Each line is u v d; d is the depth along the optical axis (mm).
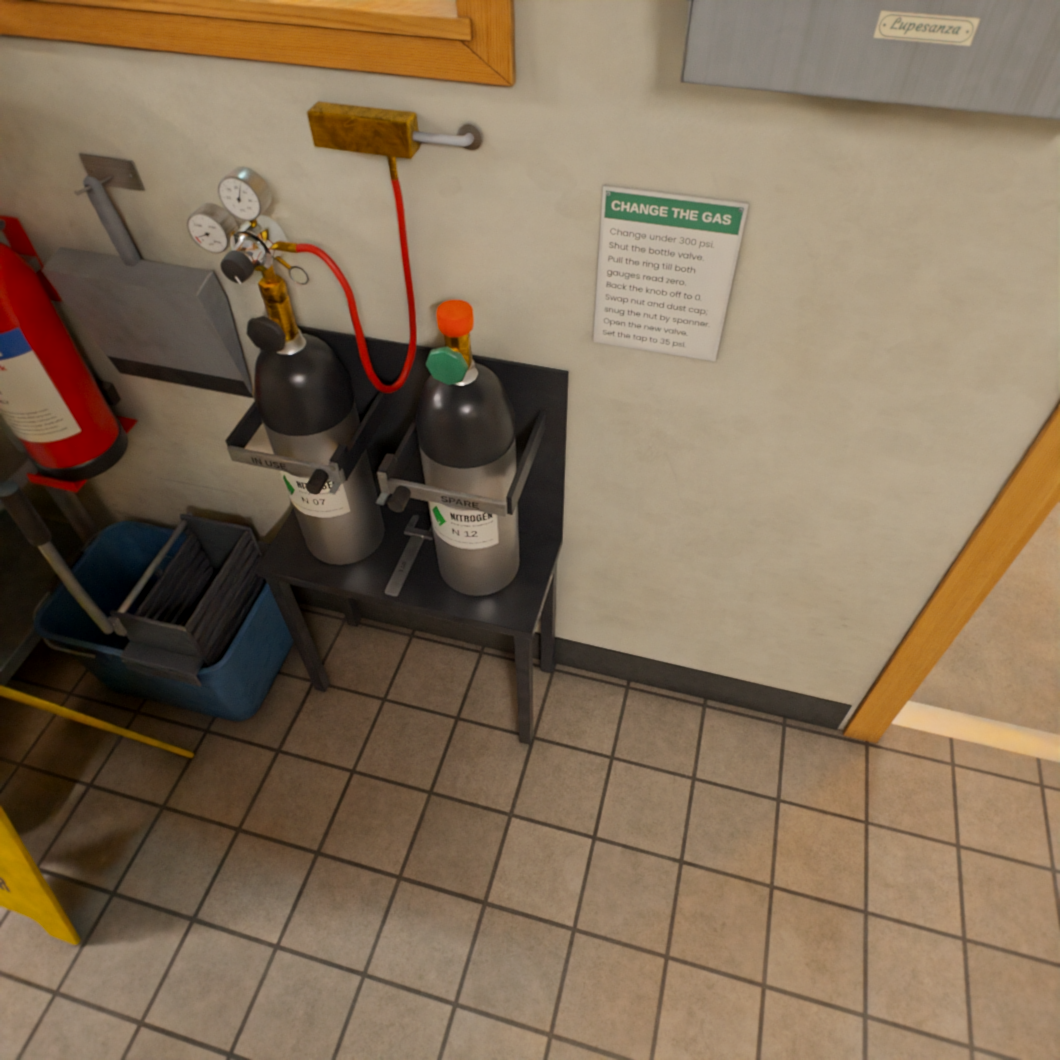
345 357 1168
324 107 875
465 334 943
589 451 1186
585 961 1317
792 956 1319
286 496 1490
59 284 1124
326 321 1133
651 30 747
